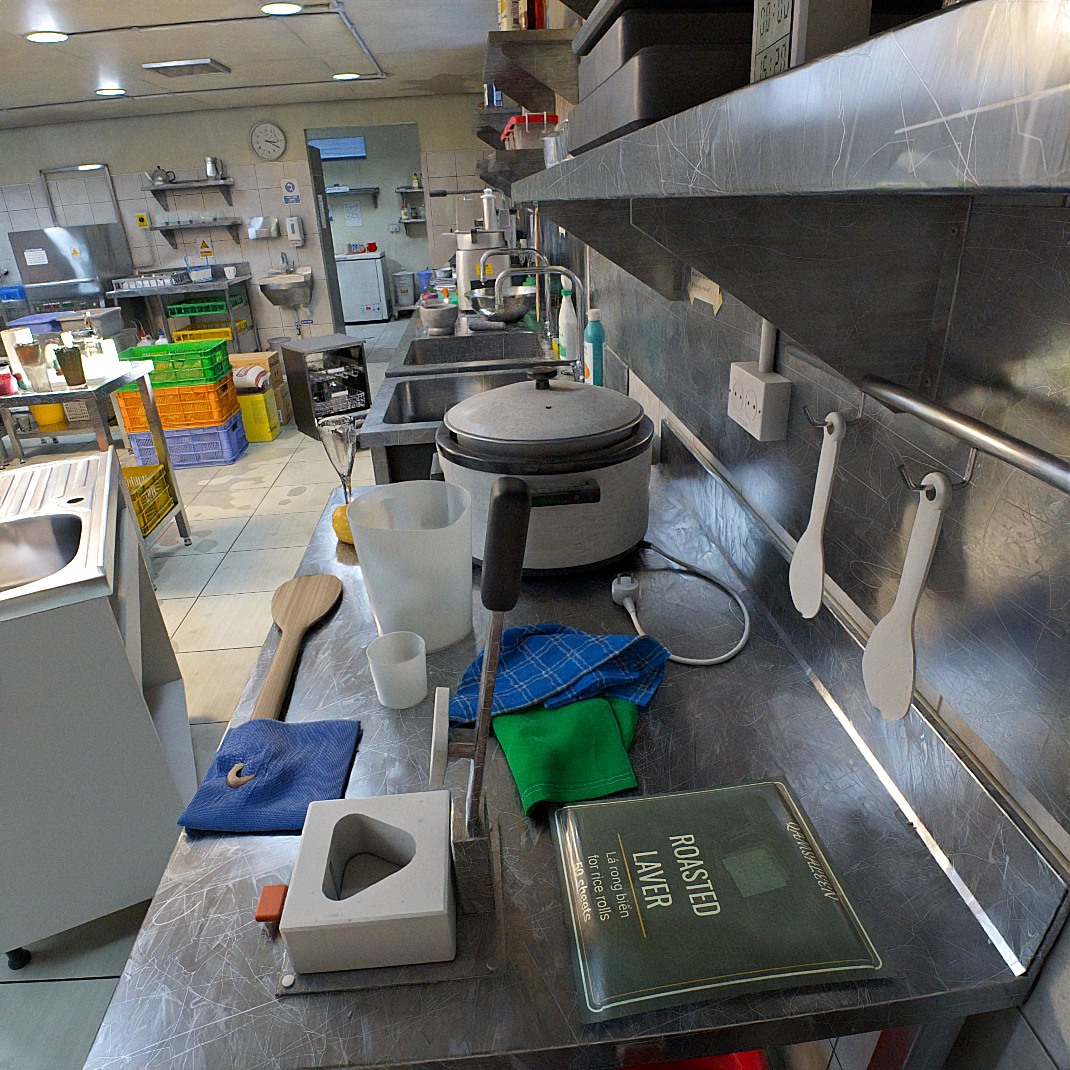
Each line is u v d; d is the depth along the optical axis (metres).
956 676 0.573
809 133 0.157
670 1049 0.482
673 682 0.823
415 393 2.314
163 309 5.768
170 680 2.084
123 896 1.395
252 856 0.623
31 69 3.693
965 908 0.541
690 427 1.282
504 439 0.973
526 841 0.627
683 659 0.852
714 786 0.667
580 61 2.076
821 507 0.631
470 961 0.523
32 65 3.606
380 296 8.873
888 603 0.671
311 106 5.782
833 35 0.259
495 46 2.052
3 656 1.123
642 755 0.718
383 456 1.838
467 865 0.534
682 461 1.305
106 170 5.818
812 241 0.531
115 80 4.224
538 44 2.054
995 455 0.433
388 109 5.843
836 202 0.520
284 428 4.885
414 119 5.894
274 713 0.777
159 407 4.151
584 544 1.022
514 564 0.429
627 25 0.430
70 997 1.331
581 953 0.523
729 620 0.935
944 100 0.111
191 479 4.036
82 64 3.716
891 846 0.600
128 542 1.679
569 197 0.544
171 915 0.570
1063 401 0.440
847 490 0.733
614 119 0.427
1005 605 0.510
